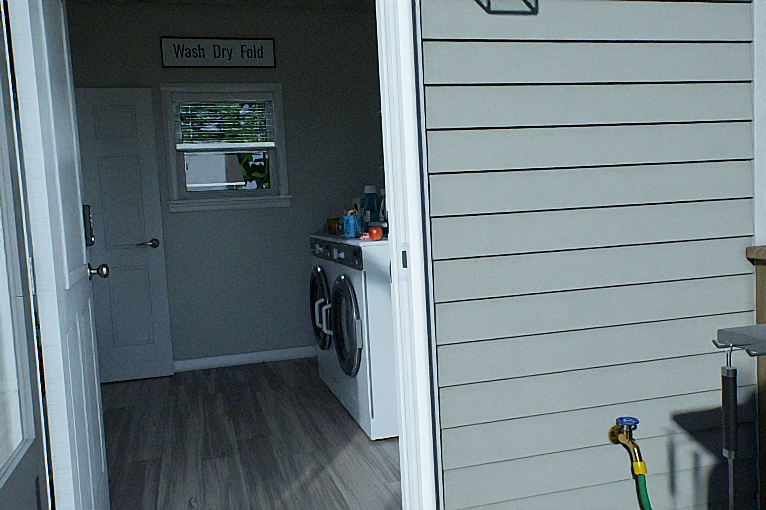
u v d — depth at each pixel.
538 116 1.899
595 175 1.964
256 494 2.846
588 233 1.965
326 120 5.318
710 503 2.143
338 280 3.603
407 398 1.902
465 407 1.895
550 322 1.948
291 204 5.284
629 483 2.059
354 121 5.378
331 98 5.318
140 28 4.920
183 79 5.018
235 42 5.089
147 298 4.912
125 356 4.895
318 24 5.257
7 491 1.248
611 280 1.992
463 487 1.909
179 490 2.934
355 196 5.417
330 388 4.303
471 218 1.871
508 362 1.922
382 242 3.311
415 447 1.836
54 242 1.787
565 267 1.954
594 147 1.954
